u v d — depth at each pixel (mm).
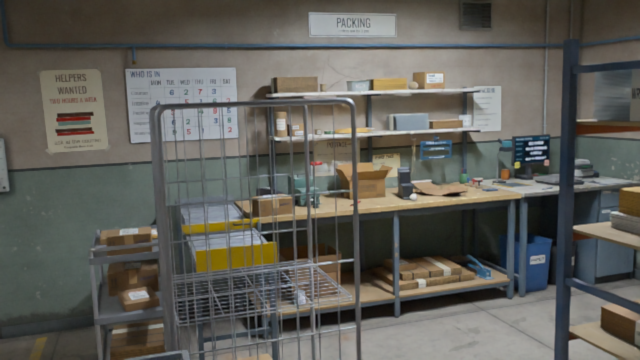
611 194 4942
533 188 4837
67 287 4390
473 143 5356
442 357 3742
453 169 5325
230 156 4654
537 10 5388
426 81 4817
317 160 4890
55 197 4281
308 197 3032
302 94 4488
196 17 4431
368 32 4882
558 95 5587
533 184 5052
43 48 4127
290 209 4072
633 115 1698
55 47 4151
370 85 4742
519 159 5346
